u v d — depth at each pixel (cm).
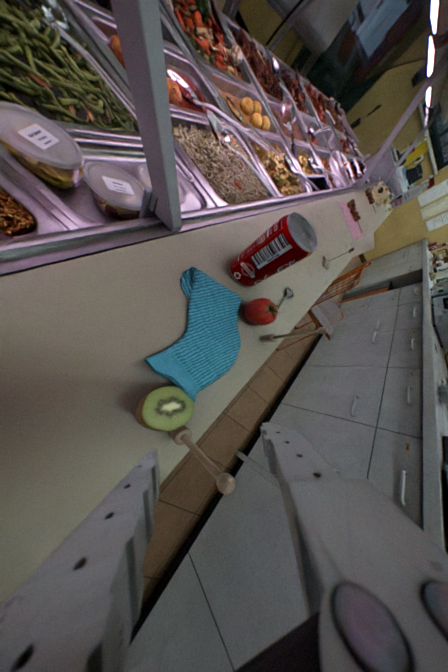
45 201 21.7
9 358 13.2
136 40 11.3
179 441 17.0
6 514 12.1
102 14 30.6
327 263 50.4
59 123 24.2
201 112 44.7
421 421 77.6
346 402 105.2
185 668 54.5
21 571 12.1
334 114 109.7
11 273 14.1
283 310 34.9
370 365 120.0
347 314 202.8
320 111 95.9
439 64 58.0
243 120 54.5
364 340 146.4
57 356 14.8
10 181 20.6
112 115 29.4
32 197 21.3
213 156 39.7
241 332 27.4
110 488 15.5
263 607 56.8
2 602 11.4
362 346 141.2
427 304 140.8
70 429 14.6
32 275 14.7
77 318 15.9
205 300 23.4
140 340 18.7
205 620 60.8
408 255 264.8
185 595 68.9
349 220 71.3
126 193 25.5
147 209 21.6
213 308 24.2
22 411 13.2
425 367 96.1
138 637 65.7
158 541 83.5
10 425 12.8
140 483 5.1
